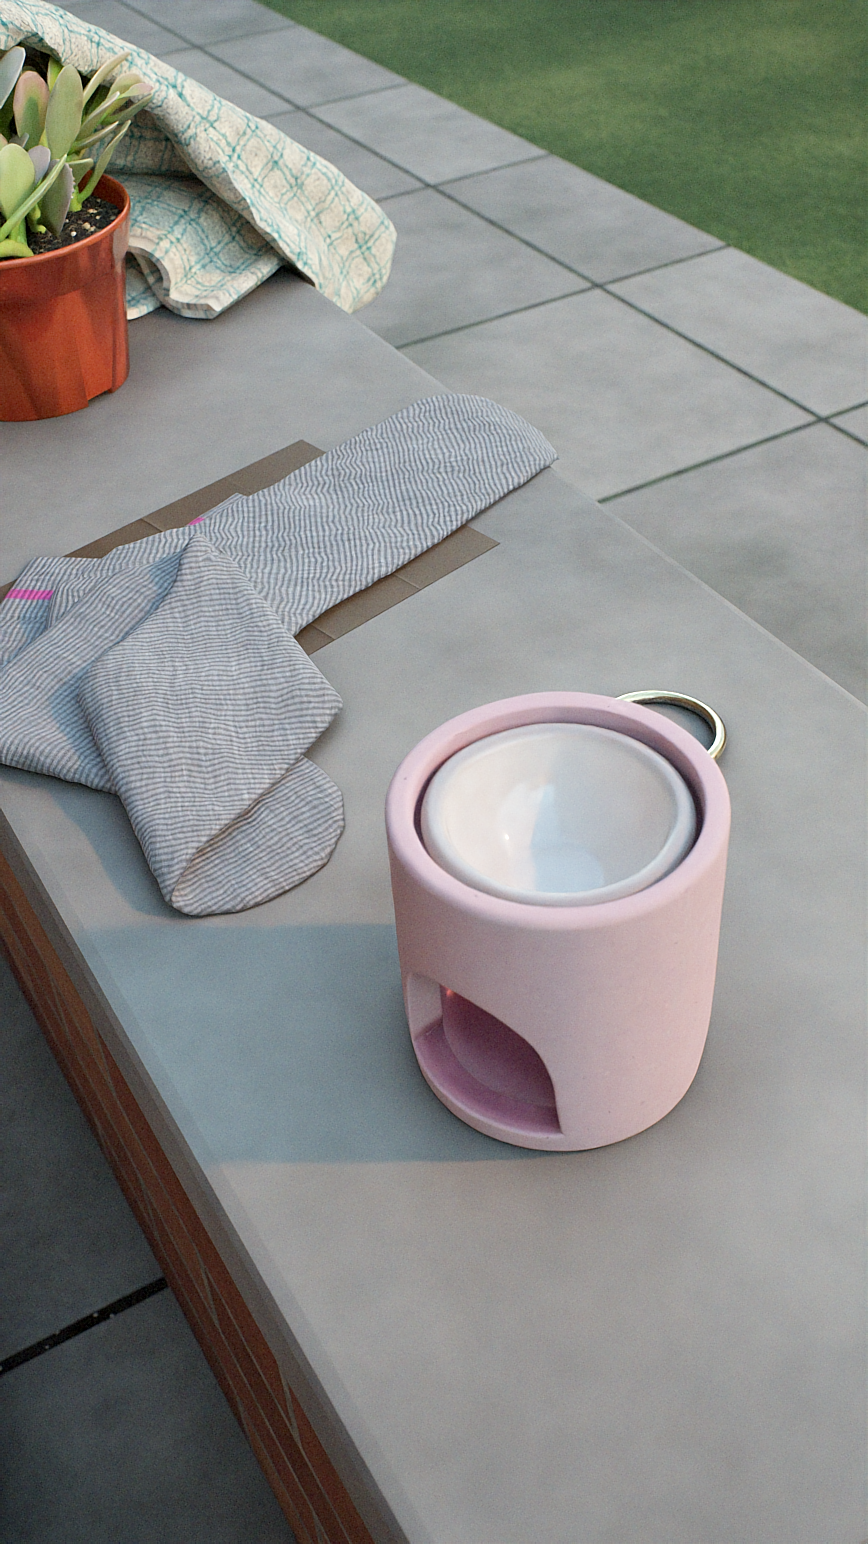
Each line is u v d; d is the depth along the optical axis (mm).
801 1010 430
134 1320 978
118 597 568
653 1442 341
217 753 506
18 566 620
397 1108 412
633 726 391
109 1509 889
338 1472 375
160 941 461
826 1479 333
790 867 473
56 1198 1049
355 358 745
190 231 793
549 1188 391
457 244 2236
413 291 2122
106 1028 463
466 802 387
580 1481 335
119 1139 911
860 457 1734
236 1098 416
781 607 1525
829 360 1913
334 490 647
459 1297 369
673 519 1655
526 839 395
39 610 590
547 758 395
